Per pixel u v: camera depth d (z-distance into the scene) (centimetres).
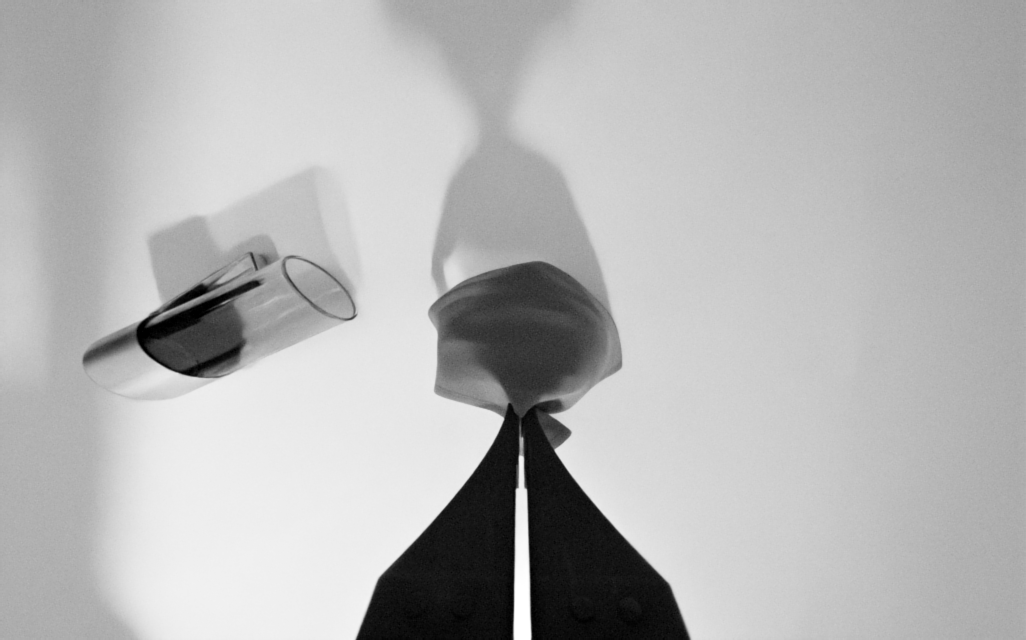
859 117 25.3
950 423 25.3
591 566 7.6
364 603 26.3
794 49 25.4
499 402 16.7
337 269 26.2
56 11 26.5
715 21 25.5
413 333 26.1
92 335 26.6
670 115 25.6
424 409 26.1
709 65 25.5
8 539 26.9
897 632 25.5
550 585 7.3
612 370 22.7
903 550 25.4
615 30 25.6
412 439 26.1
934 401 25.3
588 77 25.7
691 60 25.5
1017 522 25.2
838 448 25.5
